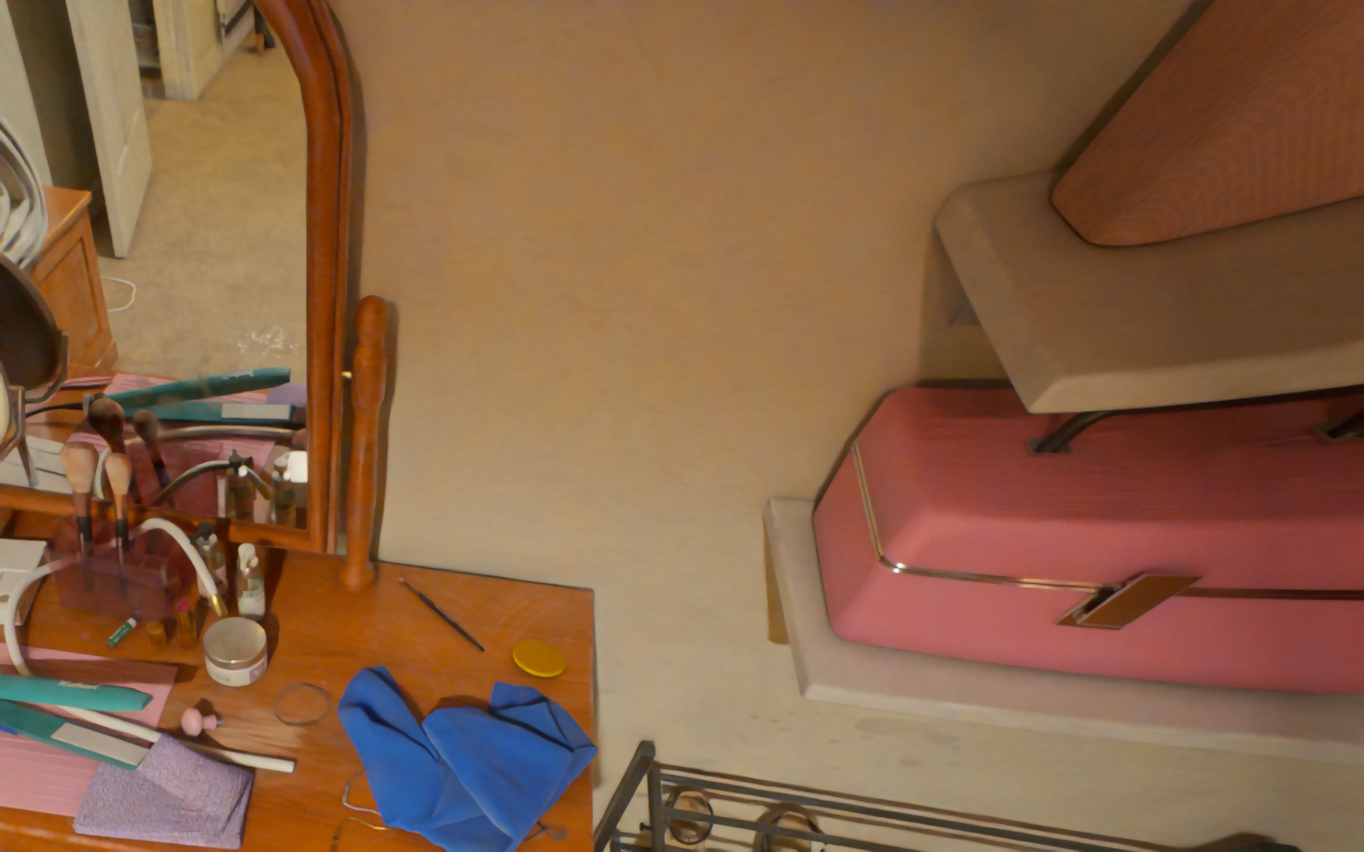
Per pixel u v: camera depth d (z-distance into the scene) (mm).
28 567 974
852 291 737
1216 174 573
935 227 703
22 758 825
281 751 839
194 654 923
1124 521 630
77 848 784
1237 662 692
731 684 1097
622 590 1016
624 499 922
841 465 805
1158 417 702
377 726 825
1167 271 575
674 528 938
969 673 727
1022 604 680
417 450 926
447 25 658
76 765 822
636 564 984
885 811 1139
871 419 768
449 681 902
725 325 771
